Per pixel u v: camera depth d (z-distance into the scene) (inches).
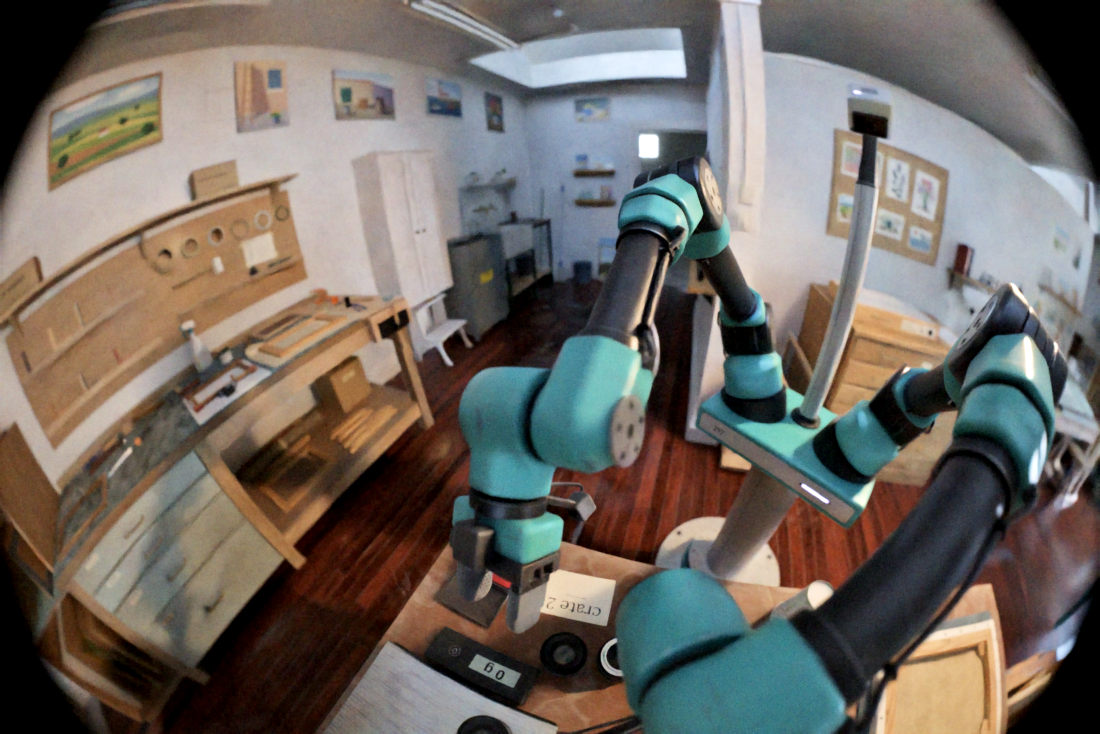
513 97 133.21
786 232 62.96
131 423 28.79
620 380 8.96
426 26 54.25
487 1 47.21
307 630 36.96
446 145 104.22
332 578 46.23
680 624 5.64
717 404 31.61
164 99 19.89
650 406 84.37
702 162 14.36
